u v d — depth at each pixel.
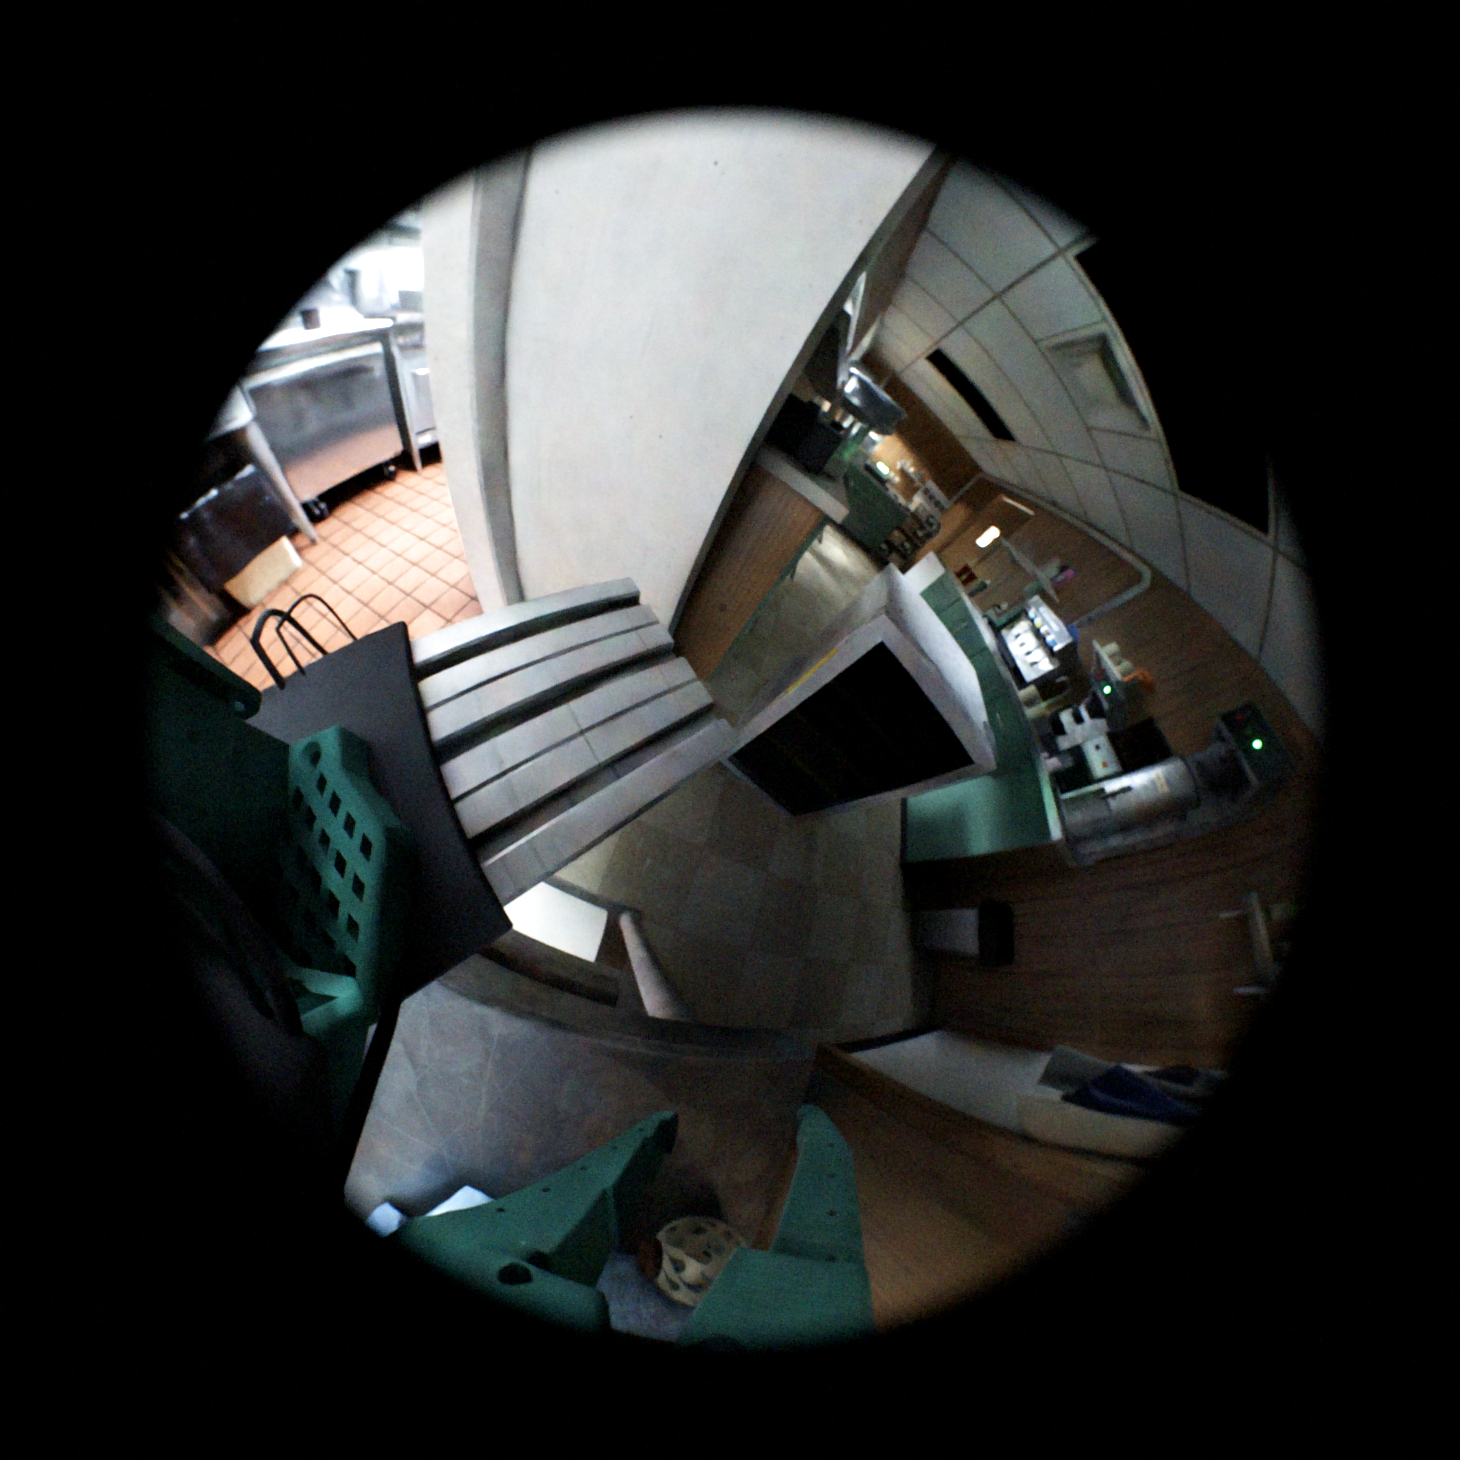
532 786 0.087
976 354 0.751
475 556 0.563
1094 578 1.069
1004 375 0.728
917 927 1.286
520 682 0.097
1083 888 0.753
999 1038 0.714
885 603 0.485
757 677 1.449
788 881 1.080
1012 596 1.802
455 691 0.082
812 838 1.220
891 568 0.671
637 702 0.120
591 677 0.117
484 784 0.079
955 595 1.753
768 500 0.539
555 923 0.385
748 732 0.911
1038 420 0.812
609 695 0.115
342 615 0.535
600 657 0.119
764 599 0.770
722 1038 0.124
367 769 0.051
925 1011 1.104
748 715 1.105
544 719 0.098
